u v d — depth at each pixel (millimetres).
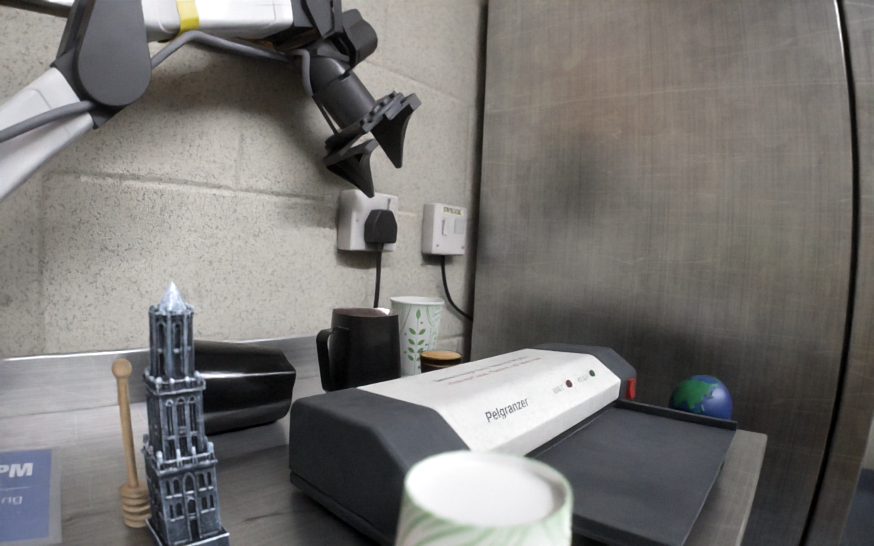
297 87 596
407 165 764
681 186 625
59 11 360
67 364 392
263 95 560
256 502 295
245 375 397
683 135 620
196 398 229
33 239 373
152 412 222
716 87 584
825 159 491
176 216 491
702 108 600
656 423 403
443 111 820
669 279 638
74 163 399
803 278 514
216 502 233
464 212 836
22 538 192
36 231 375
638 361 667
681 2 607
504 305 828
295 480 313
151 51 444
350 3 645
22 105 249
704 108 598
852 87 470
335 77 520
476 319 869
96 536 218
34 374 366
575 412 380
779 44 519
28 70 348
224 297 544
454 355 557
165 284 486
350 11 543
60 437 331
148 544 224
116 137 429
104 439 347
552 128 764
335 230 666
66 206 397
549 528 120
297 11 453
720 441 352
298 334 619
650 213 657
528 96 794
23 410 356
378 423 262
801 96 506
